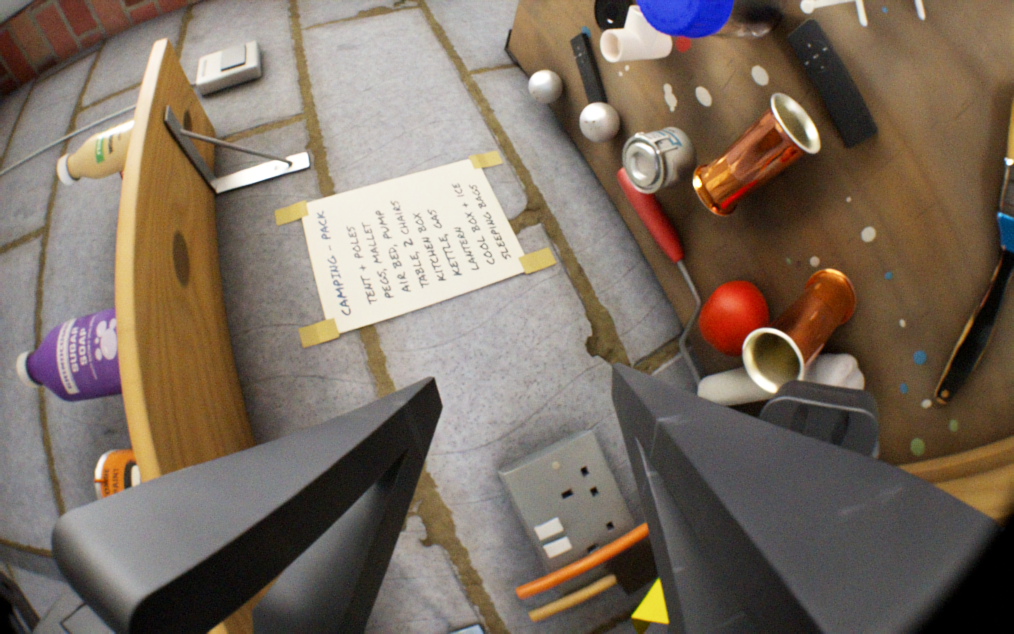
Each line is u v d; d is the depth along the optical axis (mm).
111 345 196
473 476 286
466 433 307
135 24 562
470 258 393
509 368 342
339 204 407
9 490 134
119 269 186
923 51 96
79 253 326
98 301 305
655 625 78
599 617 208
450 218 414
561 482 260
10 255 294
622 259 414
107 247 339
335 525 50
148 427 144
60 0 404
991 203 69
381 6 616
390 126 474
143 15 558
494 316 367
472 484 282
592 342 362
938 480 69
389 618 201
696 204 317
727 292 259
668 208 354
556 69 467
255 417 286
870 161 152
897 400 131
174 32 551
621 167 408
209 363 254
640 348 362
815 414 79
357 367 326
